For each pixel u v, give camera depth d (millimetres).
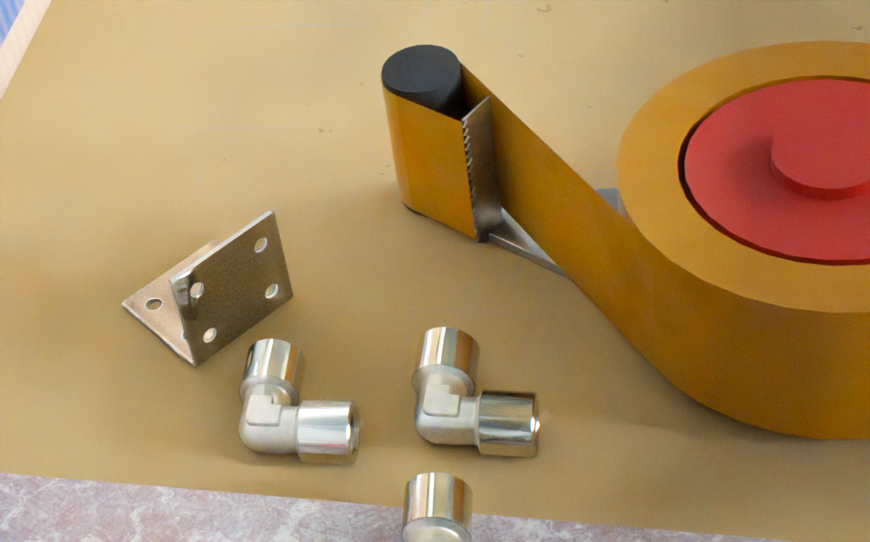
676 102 445
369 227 513
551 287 476
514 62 561
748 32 544
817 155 411
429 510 401
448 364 439
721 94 443
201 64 602
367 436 449
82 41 633
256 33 610
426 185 492
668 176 424
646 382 441
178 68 604
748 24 547
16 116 604
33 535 446
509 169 479
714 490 409
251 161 552
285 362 456
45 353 503
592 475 421
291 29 606
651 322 426
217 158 558
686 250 402
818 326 381
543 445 432
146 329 501
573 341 458
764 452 415
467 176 474
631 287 429
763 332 391
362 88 569
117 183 560
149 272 521
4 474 466
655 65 542
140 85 601
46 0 653
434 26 587
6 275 536
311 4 616
